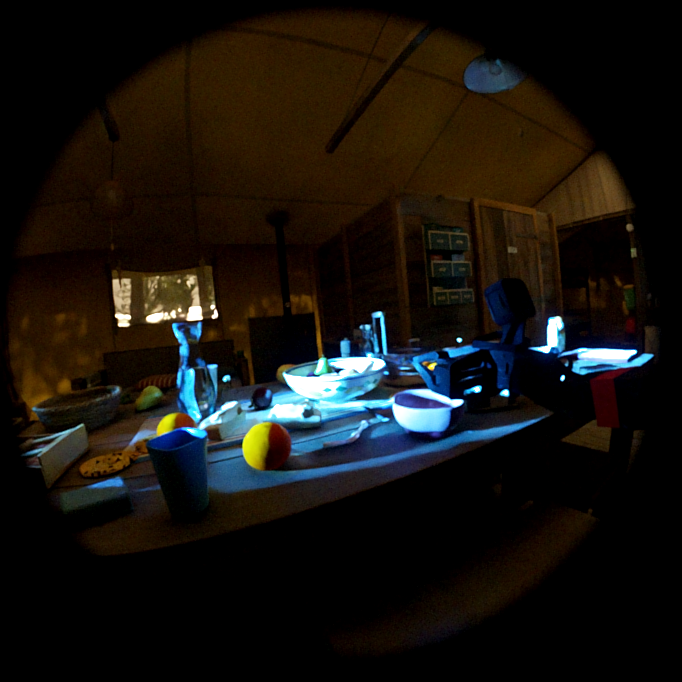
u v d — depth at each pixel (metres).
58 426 0.603
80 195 2.442
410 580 0.523
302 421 0.604
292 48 1.845
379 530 0.684
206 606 0.479
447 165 3.318
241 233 3.650
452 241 2.416
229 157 2.610
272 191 3.113
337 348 3.088
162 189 2.723
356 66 2.073
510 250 2.831
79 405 0.628
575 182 3.748
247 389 1.030
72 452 0.472
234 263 3.809
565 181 3.886
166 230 3.260
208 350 3.508
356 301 3.196
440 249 2.373
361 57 2.010
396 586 0.513
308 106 2.309
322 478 0.410
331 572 0.566
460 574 0.366
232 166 2.709
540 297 3.045
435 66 2.170
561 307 3.225
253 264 3.909
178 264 3.538
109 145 2.113
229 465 0.469
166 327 3.517
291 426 0.605
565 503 0.734
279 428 0.445
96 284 3.193
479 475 0.548
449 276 2.408
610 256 5.091
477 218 2.642
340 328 3.676
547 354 0.277
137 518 0.328
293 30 1.718
